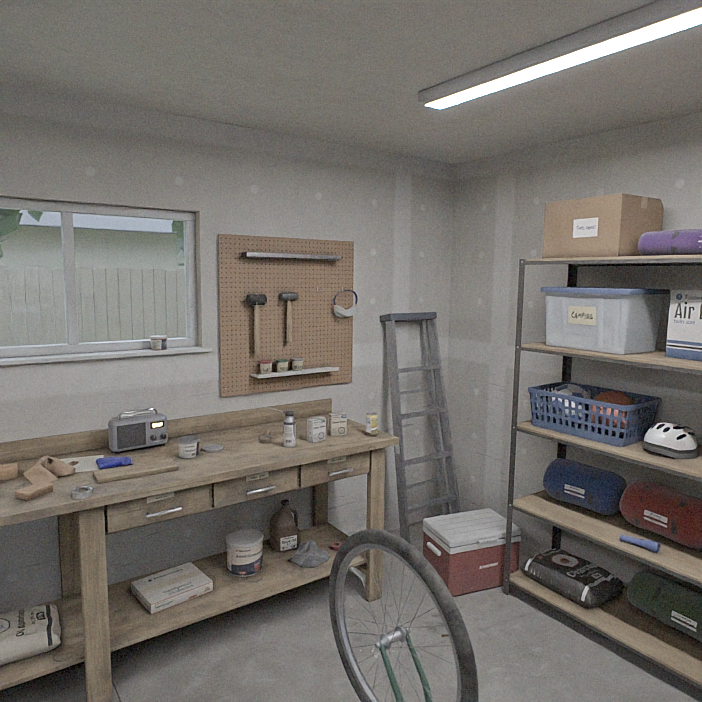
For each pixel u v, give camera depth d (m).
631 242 2.577
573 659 2.596
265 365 3.081
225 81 2.278
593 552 3.188
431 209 3.785
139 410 2.680
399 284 3.696
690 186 2.657
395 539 1.713
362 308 3.543
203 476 2.345
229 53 1.991
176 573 2.769
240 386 3.092
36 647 2.223
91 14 1.705
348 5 1.628
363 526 3.743
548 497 3.135
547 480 3.056
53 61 2.087
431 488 4.077
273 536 3.116
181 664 2.529
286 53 1.984
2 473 2.265
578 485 2.924
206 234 2.913
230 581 2.797
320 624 2.833
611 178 2.967
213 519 3.110
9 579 2.559
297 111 2.680
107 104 2.580
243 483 2.513
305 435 2.966
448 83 2.226
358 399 3.603
